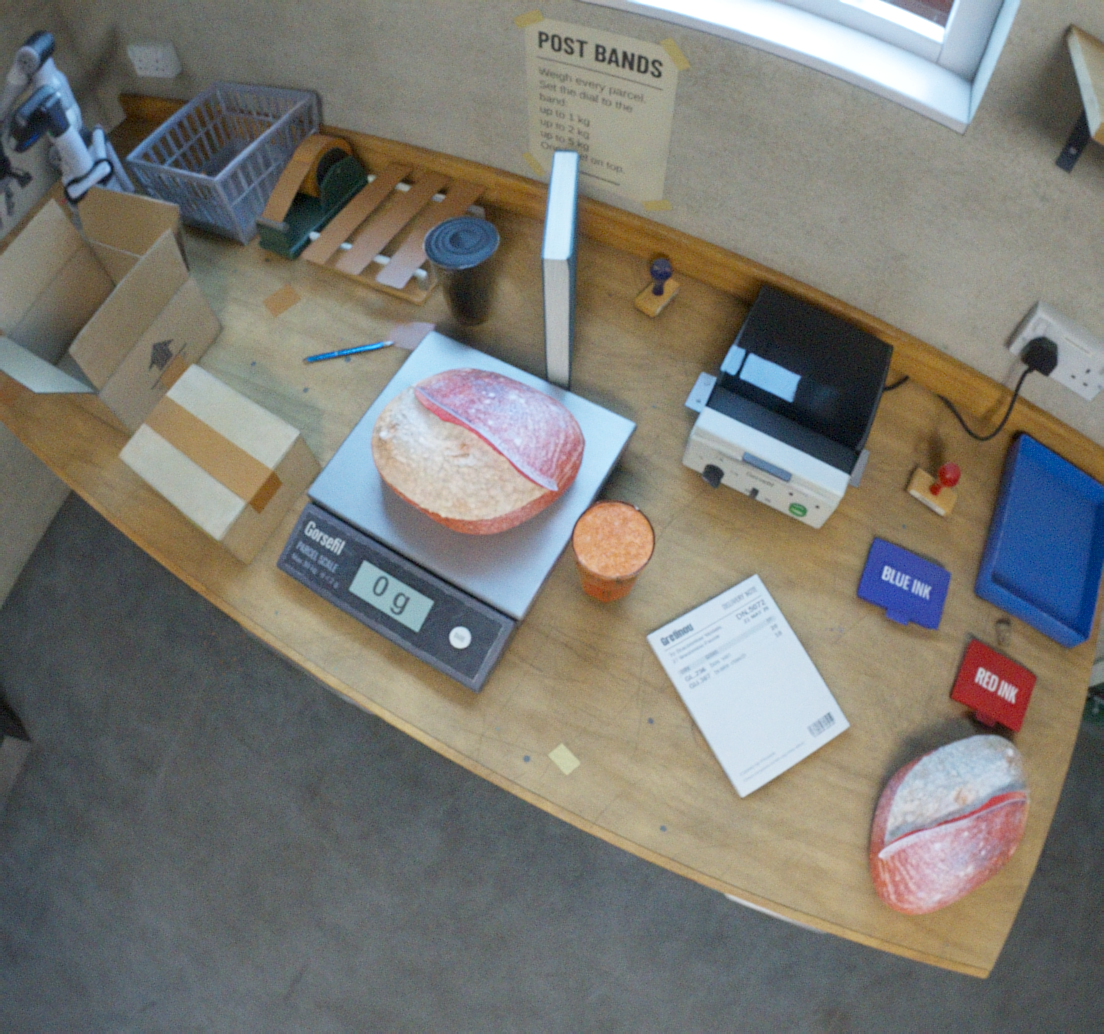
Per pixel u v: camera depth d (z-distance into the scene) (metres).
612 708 0.753
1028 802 0.622
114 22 1.013
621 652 0.779
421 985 1.321
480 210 1.010
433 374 0.808
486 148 0.993
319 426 0.903
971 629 0.781
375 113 1.021
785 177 0.788
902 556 0.808
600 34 0.725
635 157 0.880
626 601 0.804
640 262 1.022
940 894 0.582
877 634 0.783
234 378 0.939
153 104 1.207
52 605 1.698
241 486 0.766
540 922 1.400
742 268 0.938
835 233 0.821
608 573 0.692
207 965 1.299
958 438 0.898
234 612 0.794
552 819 1.508
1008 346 0.799
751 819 0.696
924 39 0.623
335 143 0.989
